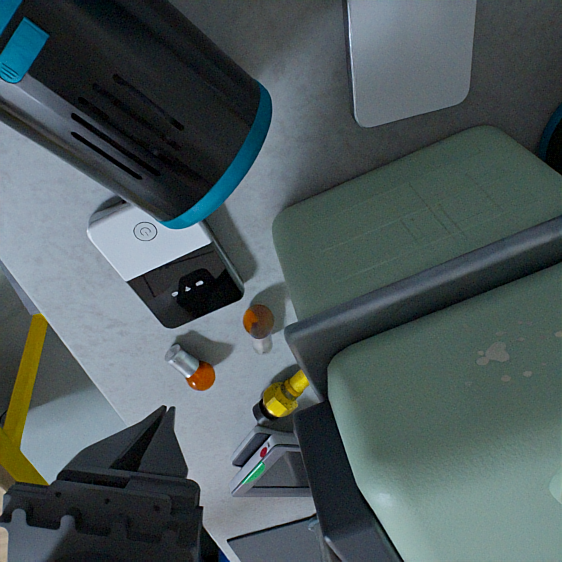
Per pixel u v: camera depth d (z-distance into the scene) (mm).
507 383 179
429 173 272
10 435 1046
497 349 189
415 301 218
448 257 229
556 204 225
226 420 446
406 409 187
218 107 198
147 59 181
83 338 359
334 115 282
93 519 198
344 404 203
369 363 207
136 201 219
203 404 427
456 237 233
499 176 249
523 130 307
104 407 1813
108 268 324
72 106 179
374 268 239
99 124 185
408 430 181
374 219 264
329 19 250
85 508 198
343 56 262
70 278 325
